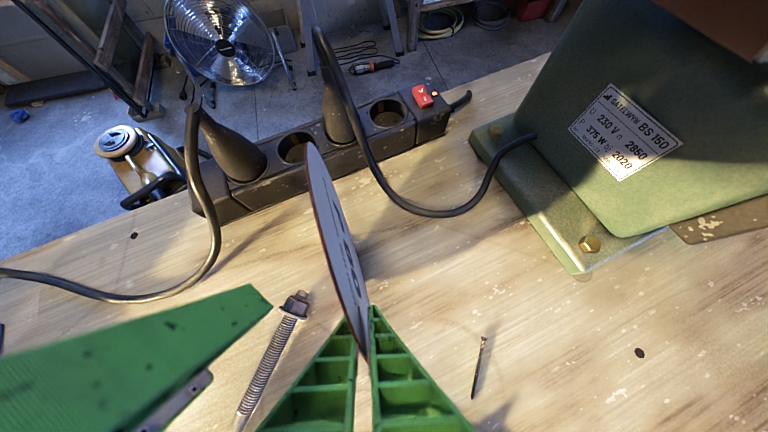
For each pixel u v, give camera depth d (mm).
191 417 194
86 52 1117
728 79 124
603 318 213
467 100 305
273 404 196
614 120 175
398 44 1554
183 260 245
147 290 234
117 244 253
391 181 273
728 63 124
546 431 184
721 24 66
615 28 154
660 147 157
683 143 147
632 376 196
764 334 204
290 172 232
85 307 230
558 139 222
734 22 63
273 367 197
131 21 1426
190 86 1573
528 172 246
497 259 235
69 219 1225
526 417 188
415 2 1377
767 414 184
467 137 293
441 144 290
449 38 1679
